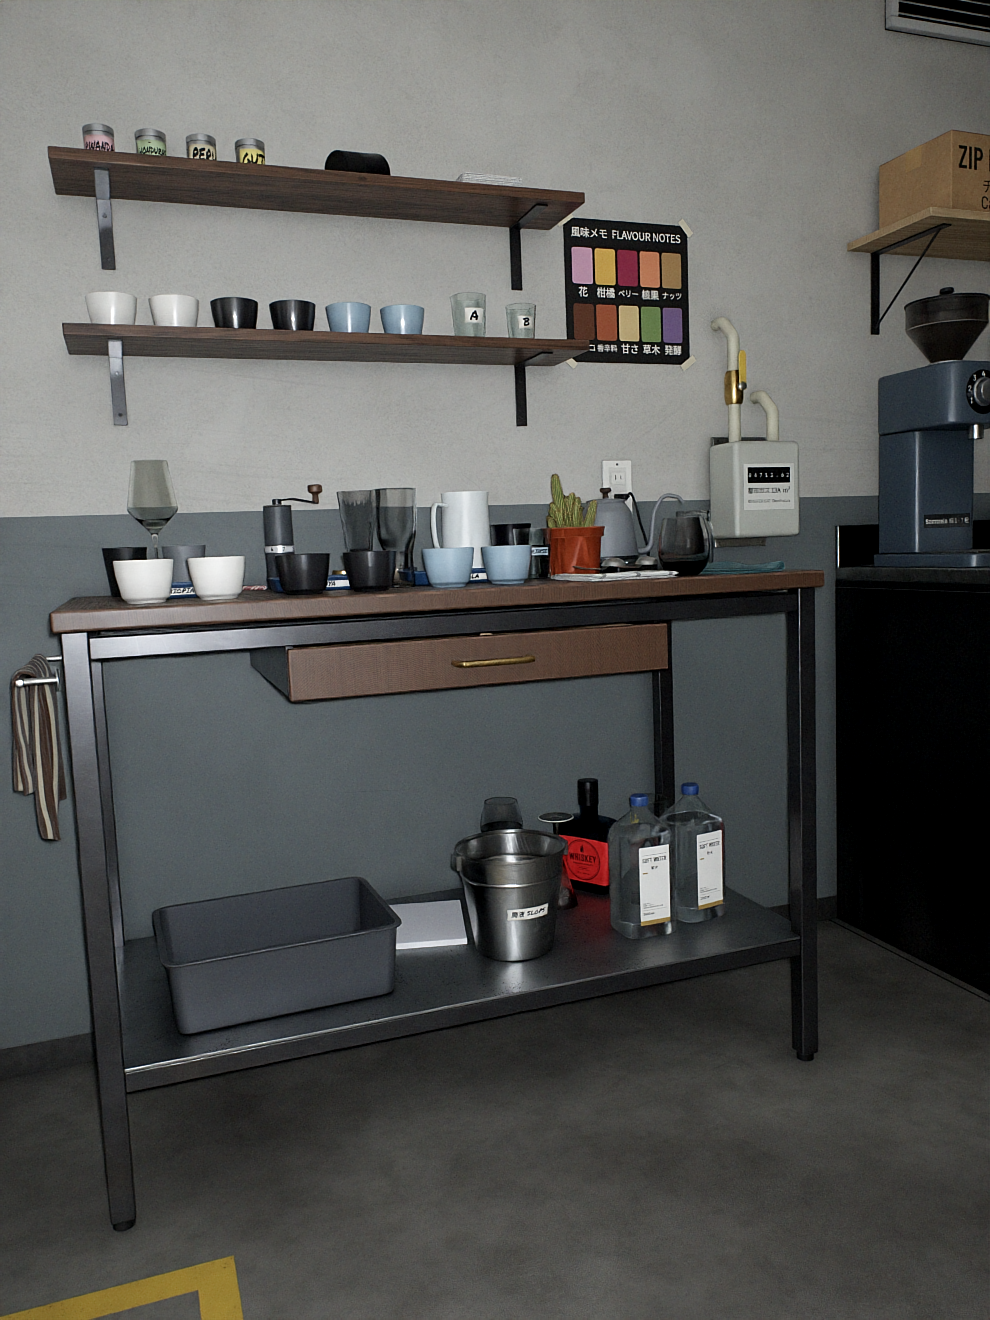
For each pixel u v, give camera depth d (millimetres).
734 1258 1376
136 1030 1586
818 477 2446
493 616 1597
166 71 1882
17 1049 1937
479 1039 2016
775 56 2309
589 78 2163
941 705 2186
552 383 2193
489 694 2205
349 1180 1580
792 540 2436
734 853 2456
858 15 2374
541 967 1762
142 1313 1318
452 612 2107
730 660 2405
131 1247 1446
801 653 1796
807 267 2385
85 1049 1979
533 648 1609
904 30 2409
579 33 2146
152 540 1943
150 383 1918
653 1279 1342
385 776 2141
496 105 2099
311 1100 1815
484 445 2153
